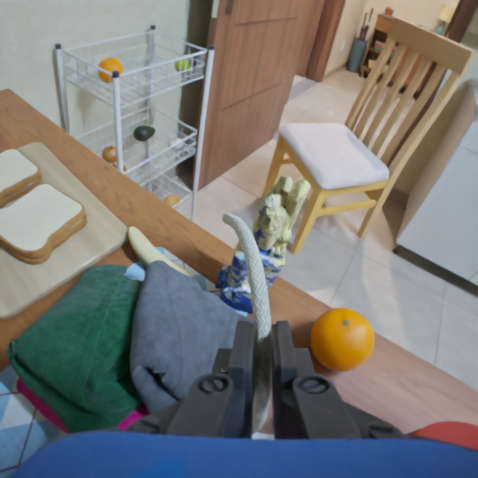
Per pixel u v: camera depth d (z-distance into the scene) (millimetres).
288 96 2711
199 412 70
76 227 427
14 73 772
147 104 1312
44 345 245
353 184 1232
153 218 503
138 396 258
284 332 114
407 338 1162
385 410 316
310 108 2791
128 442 53
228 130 1640
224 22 1199
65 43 867
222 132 1598
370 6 3645
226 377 87
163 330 277
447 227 1297
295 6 1607
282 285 444
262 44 1517
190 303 341
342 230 1629
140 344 257
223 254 472
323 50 3196
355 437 61
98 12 913
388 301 1303
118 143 831
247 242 146
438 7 3236
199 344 298
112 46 980
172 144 1189
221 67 1329
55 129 644
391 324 1209
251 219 1587
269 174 1633
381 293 1335
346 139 1430
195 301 350
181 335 286
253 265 134
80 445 52
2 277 349
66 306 295
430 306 1304
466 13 1313
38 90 859
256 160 2006
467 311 1302
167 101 1416
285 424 81
